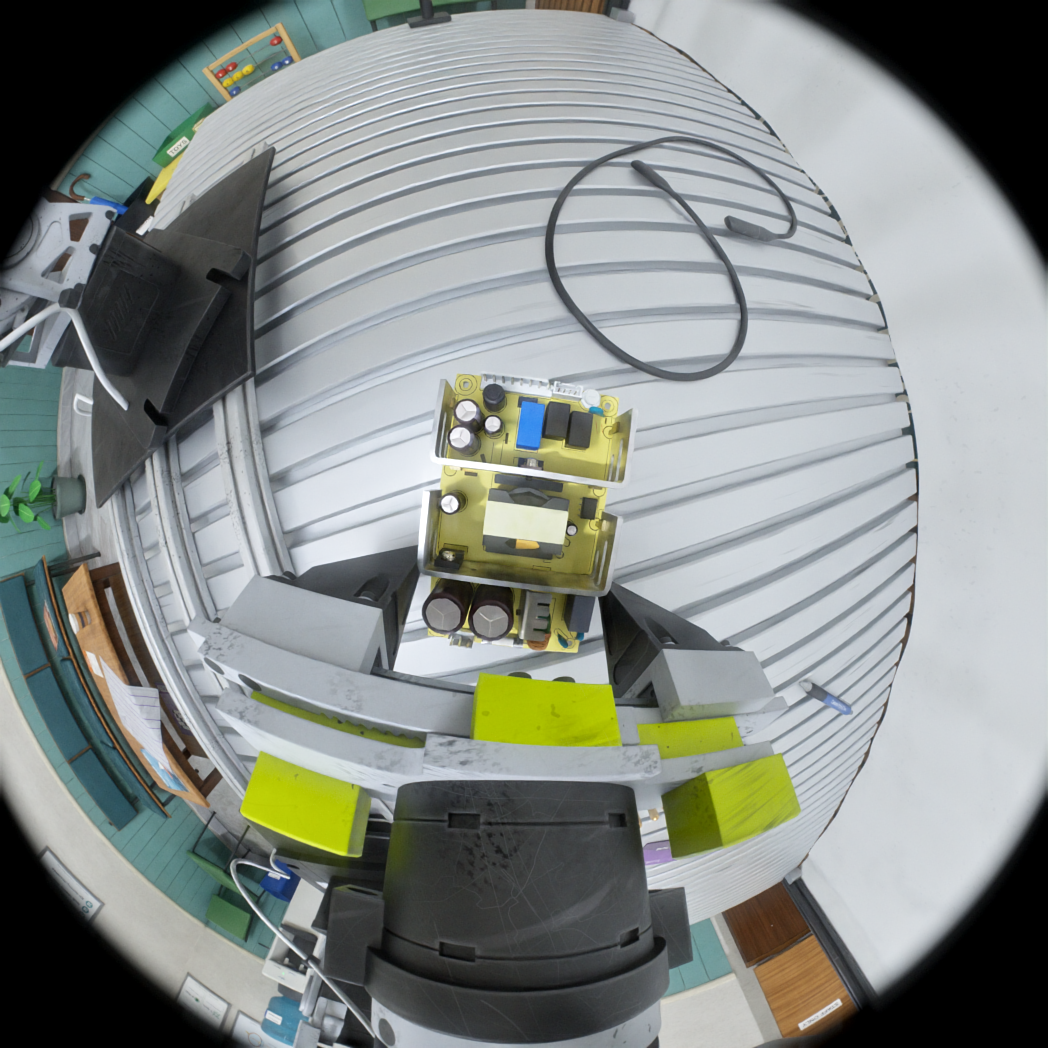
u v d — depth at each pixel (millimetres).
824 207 123
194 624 64
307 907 732
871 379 150
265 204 115
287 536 165
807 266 136
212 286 95
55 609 427
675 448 155
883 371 149
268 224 120
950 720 100
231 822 1126
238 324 109
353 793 58
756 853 236
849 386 151
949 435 117
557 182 128
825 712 193
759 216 130
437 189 126
